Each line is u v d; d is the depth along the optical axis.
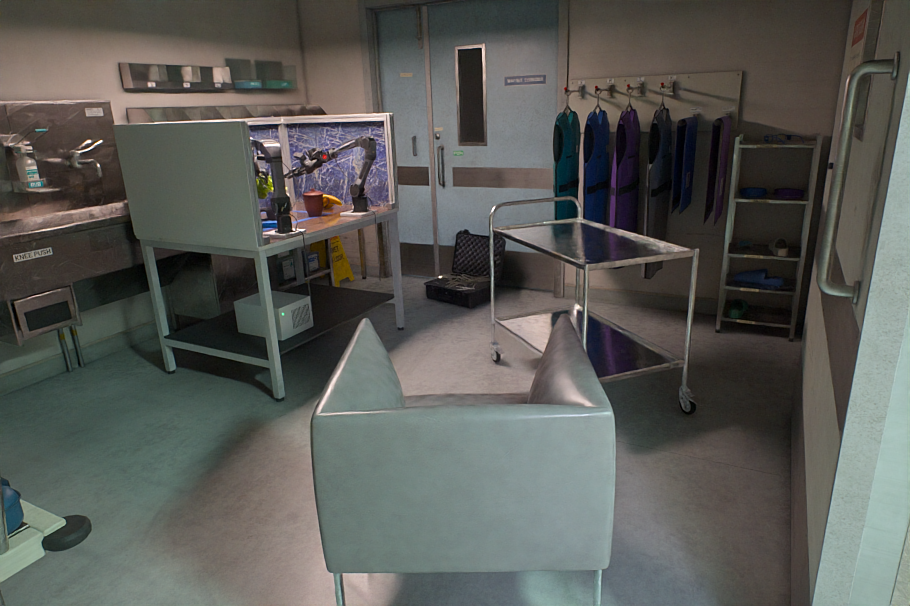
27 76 3.198
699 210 3.915
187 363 3.585
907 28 1.026
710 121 3.718
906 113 0.973
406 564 1.485
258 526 2.148
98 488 2.404
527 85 4.294
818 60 3.400
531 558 1.470
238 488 2.370
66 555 2.040
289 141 4.028
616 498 2.226
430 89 4.635
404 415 1.378
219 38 4.230
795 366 3.247
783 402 2.873
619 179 3.549
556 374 1.625
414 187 4.960
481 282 4.560
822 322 1.844
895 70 1.068
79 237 2.986
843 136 1.139
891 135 1.049
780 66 3.490
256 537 2.092
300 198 4.126
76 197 3.412
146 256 3.229
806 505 1.636
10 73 3.127
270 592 1.850
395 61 4.710
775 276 3.659
